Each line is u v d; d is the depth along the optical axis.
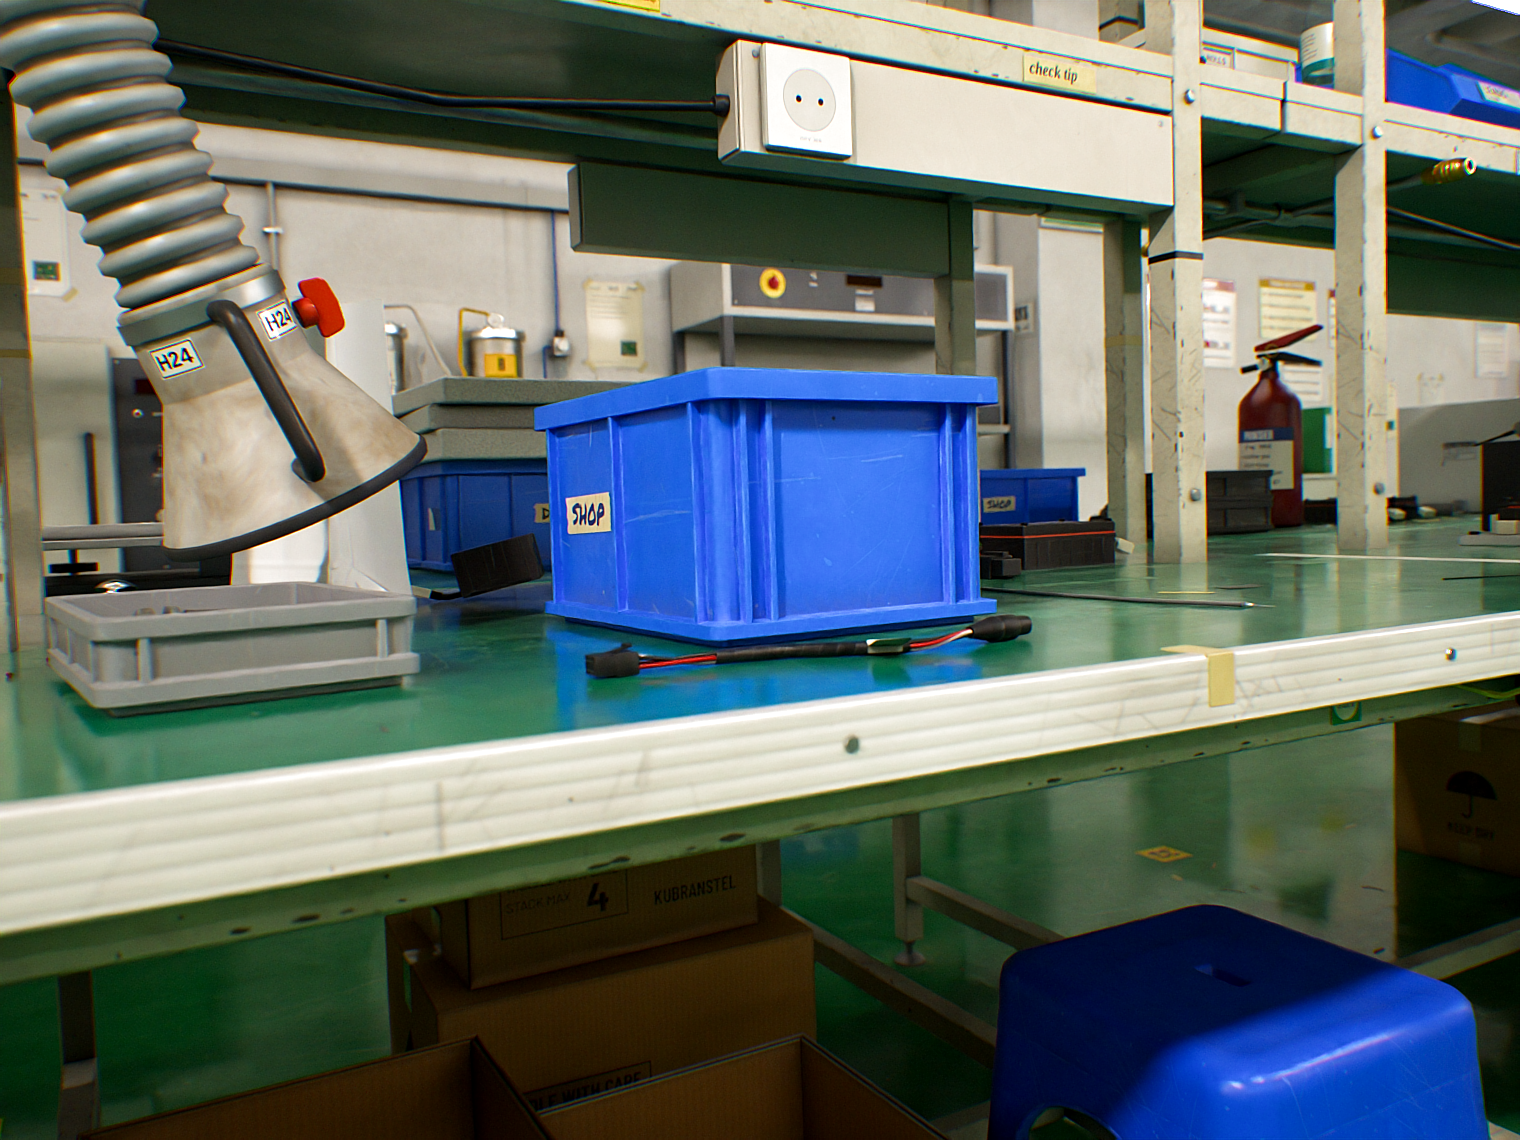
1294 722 0.676
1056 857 2.870
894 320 4.287
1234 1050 0.825
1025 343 4.919
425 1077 0.948
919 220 1.501
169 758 0.389
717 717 0.428
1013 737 0.493
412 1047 1.552
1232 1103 0.789
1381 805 3.236
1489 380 6.815
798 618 0.648
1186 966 0.974
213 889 0.348
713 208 1.362
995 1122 0.995
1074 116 1.135
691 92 1.204
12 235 1.036
